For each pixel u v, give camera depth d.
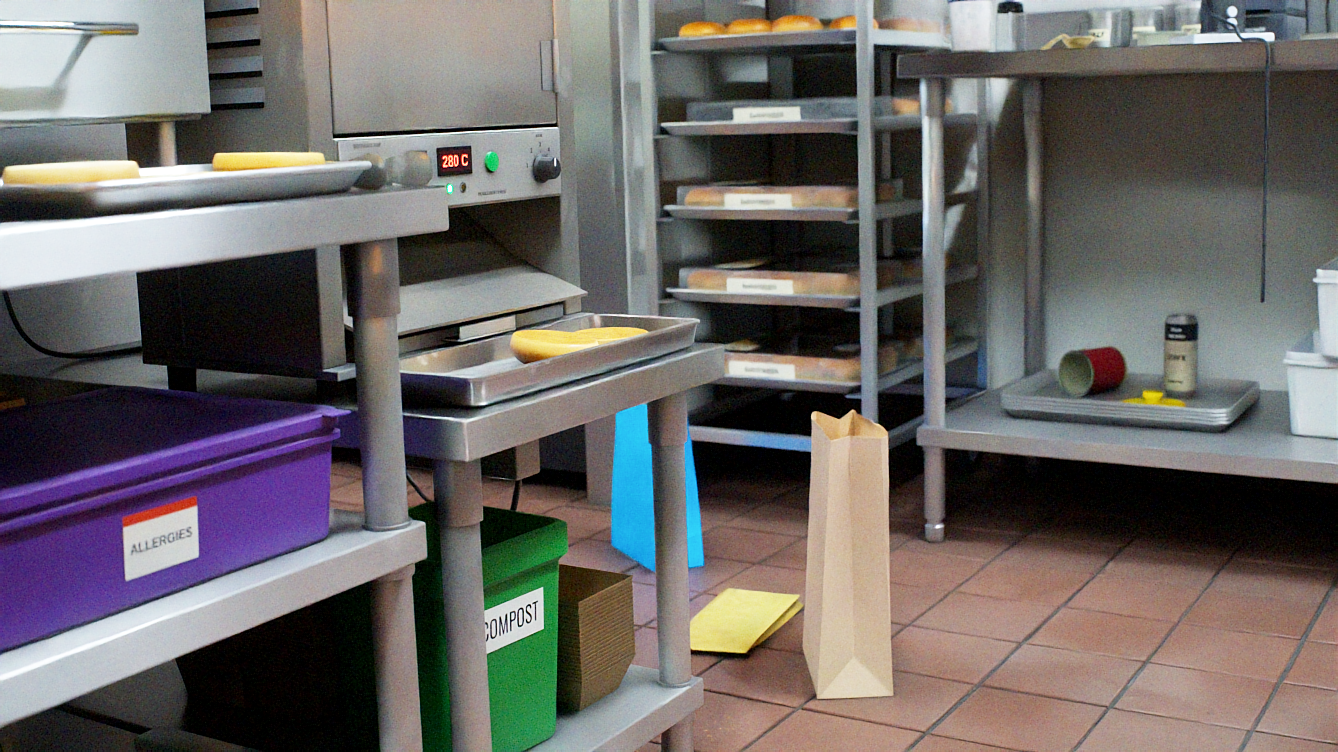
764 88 3.798
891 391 3.725
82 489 1.153
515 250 1.949
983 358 3.588
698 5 3.510
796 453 3.849
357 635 1.670
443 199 1.407
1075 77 3.412
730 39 3.102
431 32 1.678
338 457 3.976
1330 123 3.143
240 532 1.303
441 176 1.701
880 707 2.215
